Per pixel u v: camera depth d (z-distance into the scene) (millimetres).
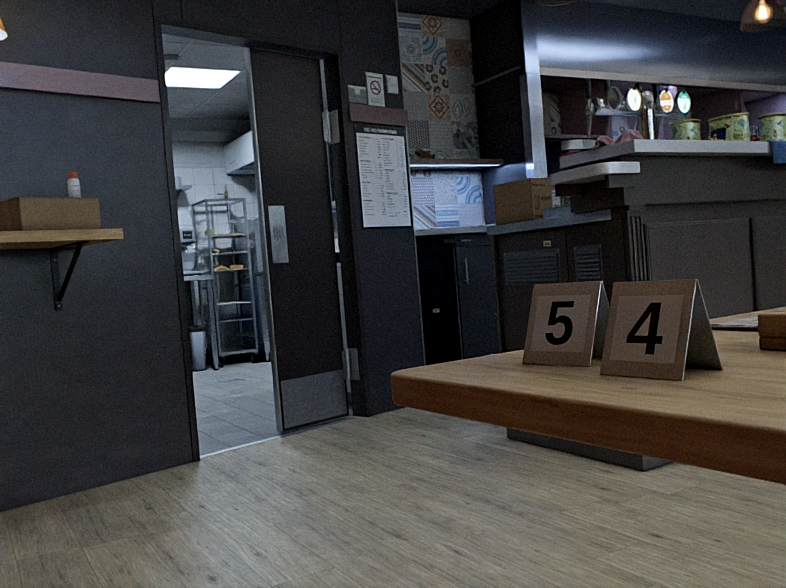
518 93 5279
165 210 3526
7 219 2865
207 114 7711
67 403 3196
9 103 3075
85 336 3256
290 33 4049
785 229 3316
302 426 4137
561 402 459
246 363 7628
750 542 2104
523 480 2862
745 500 2446
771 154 3176
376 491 2873
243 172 7958
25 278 3097
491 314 5060
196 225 7843
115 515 2836
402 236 4572
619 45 5629
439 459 3269
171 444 3511
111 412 3323
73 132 3248
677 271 2976
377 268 4425
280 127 4098
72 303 3223
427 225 5481
